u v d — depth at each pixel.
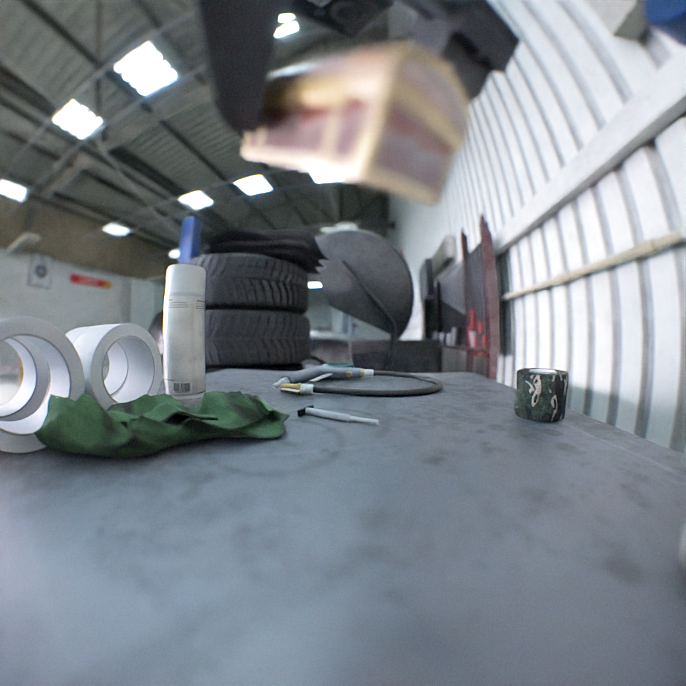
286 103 0.071
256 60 0.055
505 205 0.960
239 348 1.007
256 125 0.074
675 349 0.252
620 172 0.331
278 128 0.078
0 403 1.817
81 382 0.163
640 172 0.270
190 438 0.176
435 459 0.161
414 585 0.062
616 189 0.350
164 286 9.719
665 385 0.271
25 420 0.127
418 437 0.205
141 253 8.329
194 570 0.065
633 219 0.331
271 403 0.331
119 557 0.060
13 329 0.105
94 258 6.301
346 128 0.058
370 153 0.057
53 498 0.077
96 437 0.128
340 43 3.206
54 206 4.147
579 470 0.108
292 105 0.068
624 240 0.364
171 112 2.804
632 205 0.325
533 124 0.592
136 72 1.635
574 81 0.343
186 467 0.144
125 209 6.446
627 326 0.383
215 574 0.065
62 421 0.118
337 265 1.783
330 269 1.793
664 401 0.269
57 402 0.123
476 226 1.358
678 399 0.238
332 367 0.529
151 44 1.363
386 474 0.146
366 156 0.057
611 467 0.098
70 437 0.118
